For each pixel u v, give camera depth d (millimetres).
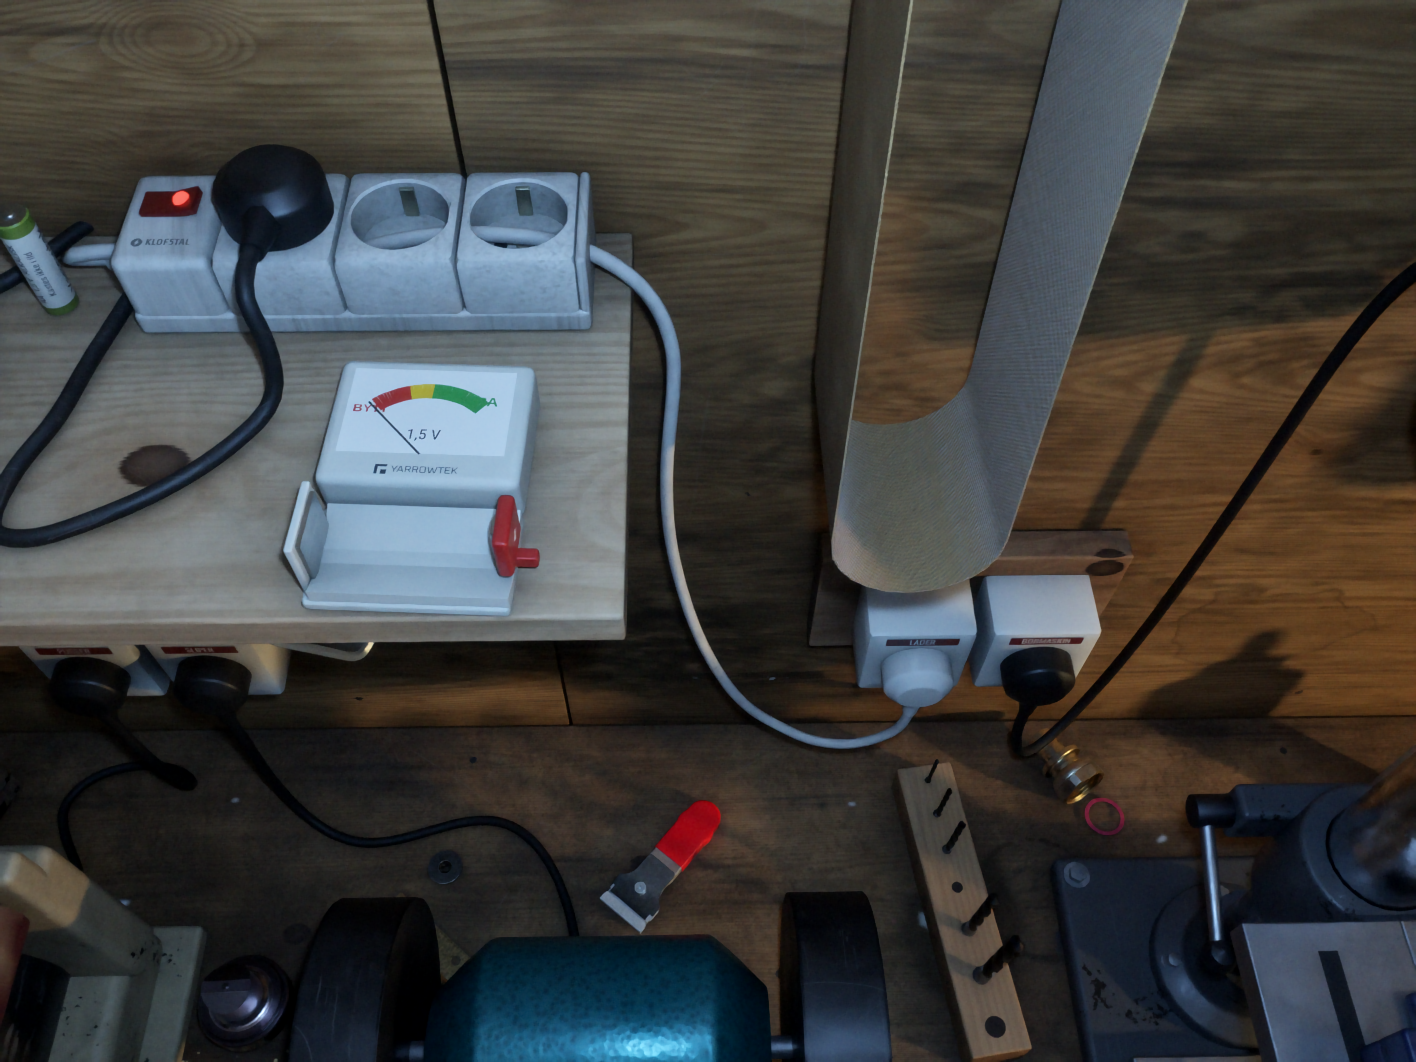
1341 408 663
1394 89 494
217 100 491
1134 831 935
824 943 682
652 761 965
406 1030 711
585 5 458
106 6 456
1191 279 581
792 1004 716
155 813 939
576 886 909
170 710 951
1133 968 857
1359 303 596
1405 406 663
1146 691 948
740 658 893
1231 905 809
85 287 528
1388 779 621
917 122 504
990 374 537
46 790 949
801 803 946
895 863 920
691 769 961
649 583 804
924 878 882
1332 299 594
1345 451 696
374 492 448
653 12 461
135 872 914
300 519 424
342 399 463
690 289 582
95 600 442
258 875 913
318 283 490
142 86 485
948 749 971
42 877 669
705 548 770
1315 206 545
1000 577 760
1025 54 479
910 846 913
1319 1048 595
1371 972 615
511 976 692
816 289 583
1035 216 466
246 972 802
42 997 753
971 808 944
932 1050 847
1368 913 652
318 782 953
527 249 484
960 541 547
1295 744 975
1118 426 674
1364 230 557
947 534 554
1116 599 830
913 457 588
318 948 680
